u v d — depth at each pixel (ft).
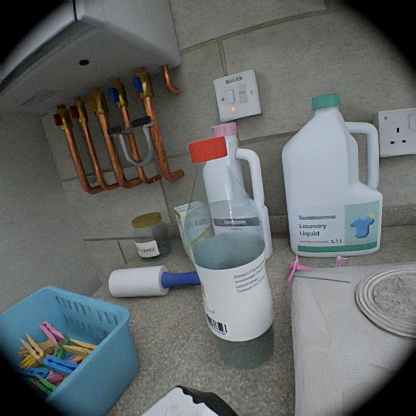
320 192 1.166
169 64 1.461
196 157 0.602
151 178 1.789
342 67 1.247
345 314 0.625
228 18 1.345
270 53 1.351
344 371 0.468
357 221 1.151
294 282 0.815
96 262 2.643
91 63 1.137
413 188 1.338
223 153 0.603
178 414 0.414
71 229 2.442
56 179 2.310
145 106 1.464
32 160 2.060
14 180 1.882
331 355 0.513
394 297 0.605
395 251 1.169
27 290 1.896
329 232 1.221
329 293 0.722
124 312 0.777
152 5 1.170
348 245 1.209
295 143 1.161
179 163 1.833
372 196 1.104
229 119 1.484
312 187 1.173
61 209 2.344
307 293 0.738
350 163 1.084
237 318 0.666
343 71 1.254
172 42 1.394
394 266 0.747
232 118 1.475
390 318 0.541
